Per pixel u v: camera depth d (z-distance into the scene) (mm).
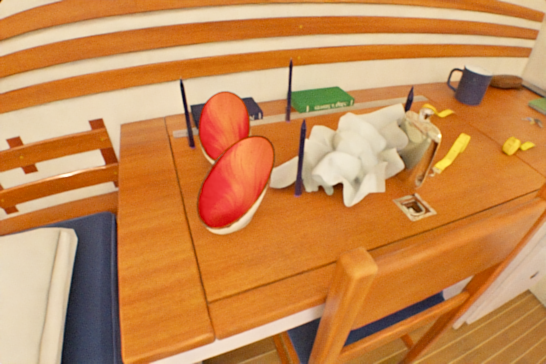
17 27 437
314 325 625
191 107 660
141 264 381
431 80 914
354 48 734
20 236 494
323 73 763
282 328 429
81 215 685
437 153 604
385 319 640
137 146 580
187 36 576
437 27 777
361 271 281
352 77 803
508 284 857
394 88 850
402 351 1038
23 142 584
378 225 449
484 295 940
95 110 610
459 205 490
